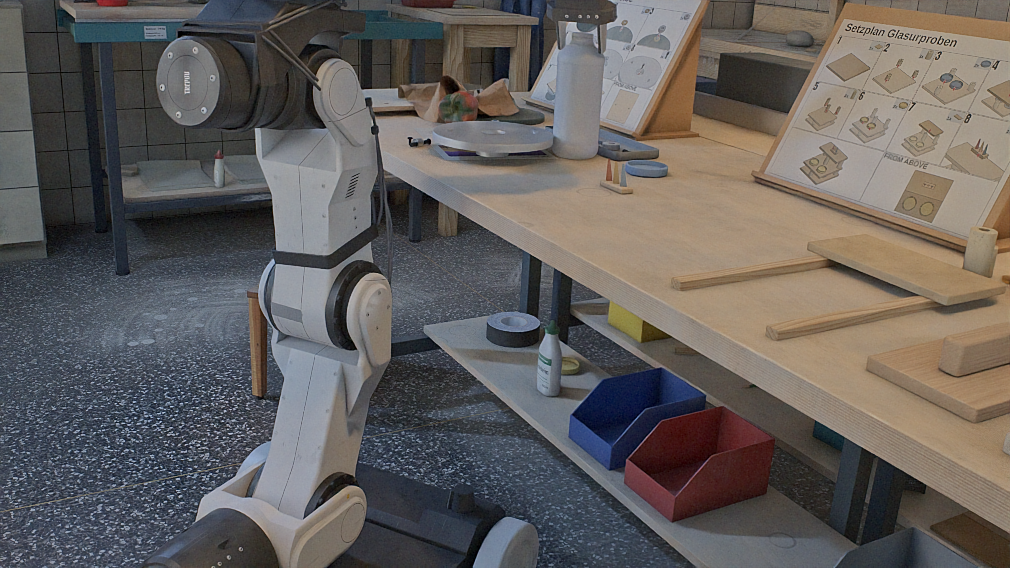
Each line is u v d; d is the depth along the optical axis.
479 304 3.297
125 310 3.084
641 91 2.013
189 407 2.492
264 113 1.251
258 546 1.406
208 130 4.039
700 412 1.910
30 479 2.130
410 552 1.678
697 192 1.591
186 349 2.829
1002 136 1.354
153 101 3.895
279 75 1.242
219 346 2.861
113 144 3.229
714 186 1.638
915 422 0.842
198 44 1.171
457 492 1.719
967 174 1.377
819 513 2.170
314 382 1.545
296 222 1.451
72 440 2.301
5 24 3.154
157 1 3.531
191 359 2.766
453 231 4.017
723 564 1.638
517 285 3.496
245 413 2.479
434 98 2.073
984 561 1.671
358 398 1.558
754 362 0.976
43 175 3.778
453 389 2.674
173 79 1.197
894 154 1.484
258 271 3.495
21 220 3.370
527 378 2.295
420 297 3.331
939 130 1.437
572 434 2.017
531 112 2.133
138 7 3.255
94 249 3.633
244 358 2.792
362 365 1.515
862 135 1.543
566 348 2.475
